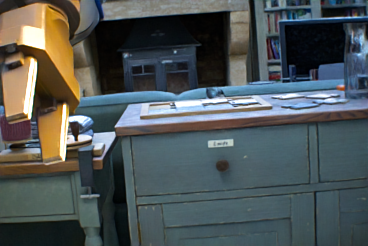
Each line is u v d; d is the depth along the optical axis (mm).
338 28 5425
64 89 603
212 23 6508
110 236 1951
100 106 2050
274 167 1556
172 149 1550
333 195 1567
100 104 2050
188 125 1525
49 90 611
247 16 5493
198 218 1576
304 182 1562
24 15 578
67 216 1600
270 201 1569
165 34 6095
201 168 1556
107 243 1954
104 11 5485
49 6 608
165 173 1558
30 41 544
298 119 1522
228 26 5749
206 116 1573
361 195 1567
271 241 1587
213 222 1577
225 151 1550
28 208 1597
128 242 2106
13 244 2109
